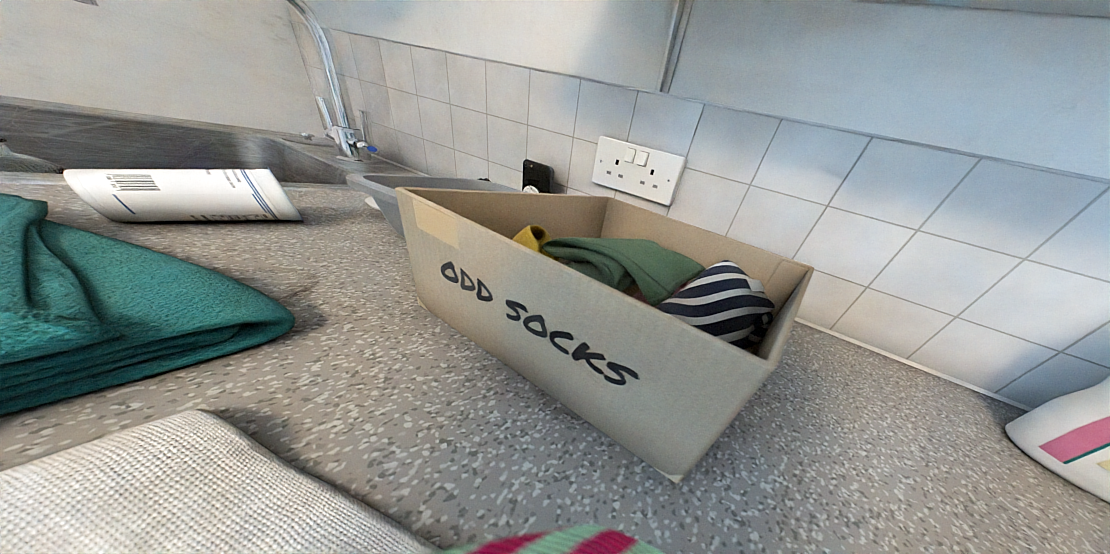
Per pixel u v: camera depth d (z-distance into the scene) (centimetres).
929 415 26.0
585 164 42.4
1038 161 24.5
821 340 34.6
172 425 11.1
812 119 29.8
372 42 50.8
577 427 16.4
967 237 27.8
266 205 26.4
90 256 16.4
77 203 23.8
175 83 52.8
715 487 15.2
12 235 15.5
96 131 44.8
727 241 28.7
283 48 59.9
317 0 53.5
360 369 16.4
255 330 16.2
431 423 14.7
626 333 12.4
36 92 44.6
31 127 41.2
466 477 12.9
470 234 15.3
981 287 28.8
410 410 15.0
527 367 17.9
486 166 51.2
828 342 34.6
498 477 13.2
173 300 14.7
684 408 12.4
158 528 9.0
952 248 28.6
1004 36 22.7
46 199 23.3
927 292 30.9
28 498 8.4
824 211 31.9
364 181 27.4
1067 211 24.4
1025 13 21.8
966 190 26.5
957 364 32.5
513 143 46.5
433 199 19.3
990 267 27.9
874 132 28.2
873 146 28.0
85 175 20.8
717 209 36.9
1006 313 28.8
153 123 48.1
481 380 17.8
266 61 59.1
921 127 26.7
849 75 27.3
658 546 12.3
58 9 43.0
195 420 11.5
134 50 48.6
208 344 14.8
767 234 35.5
